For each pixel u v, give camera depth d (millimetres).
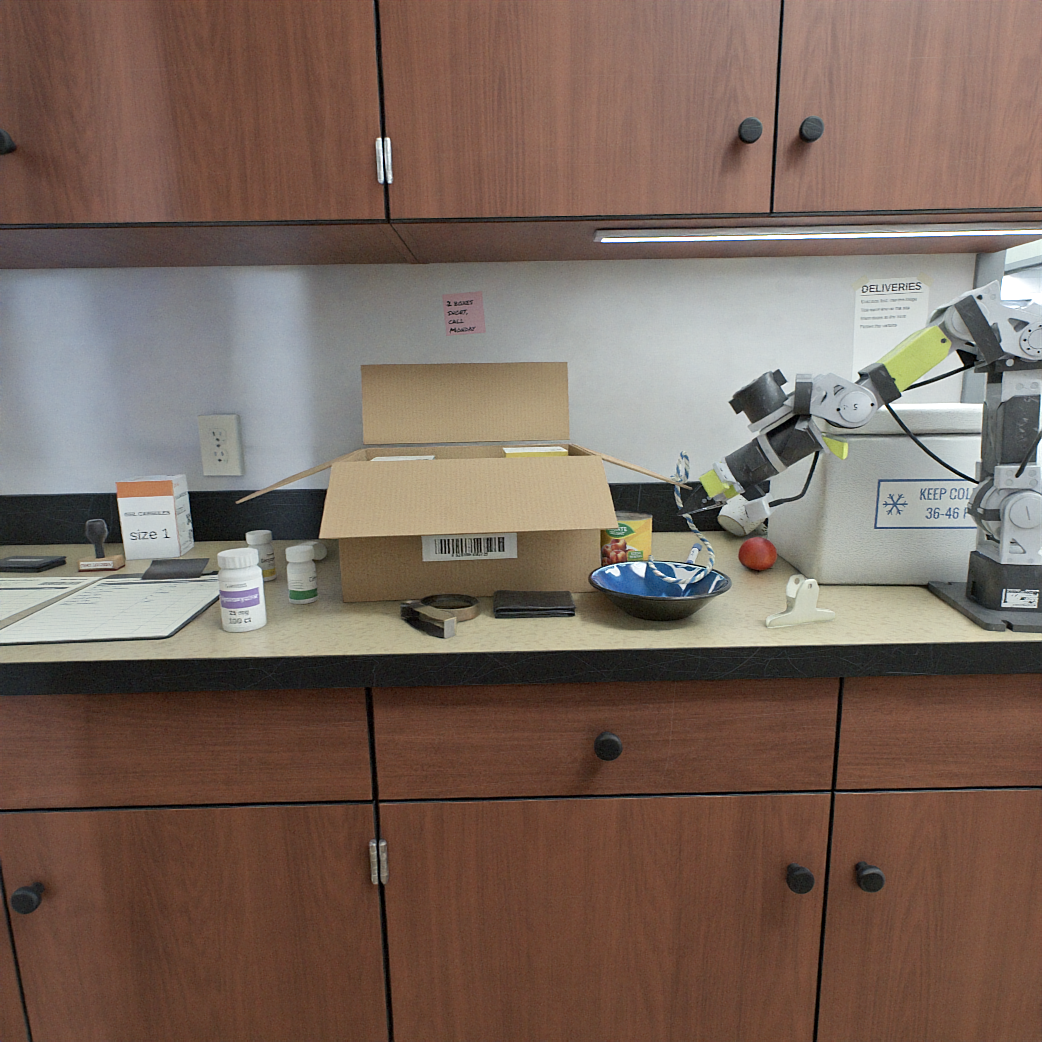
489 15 910
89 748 785
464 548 938
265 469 1354
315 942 838
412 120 933
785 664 759
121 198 948
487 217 959
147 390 1322
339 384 1324
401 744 788
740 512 1264
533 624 838
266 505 1347
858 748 795
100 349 1306
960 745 796
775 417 854
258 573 836
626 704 781
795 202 960
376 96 927
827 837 819
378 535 811
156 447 1343
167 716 778
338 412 1334
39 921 827
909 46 923
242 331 1302
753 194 957
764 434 886
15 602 969
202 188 947
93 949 836
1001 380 837
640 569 948
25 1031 857
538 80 926
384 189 951
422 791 800
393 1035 866
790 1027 870
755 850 820
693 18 913
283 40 913
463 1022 863
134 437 1339
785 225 1029
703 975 853
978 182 957
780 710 785
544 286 1293
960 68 929
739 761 797
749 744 793
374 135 936
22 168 940
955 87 934
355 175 946
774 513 1177
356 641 792
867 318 1310
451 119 934
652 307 1303
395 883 823
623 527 963
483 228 1011
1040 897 837
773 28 917
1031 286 9730
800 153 947
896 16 916
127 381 1318
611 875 824
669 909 834
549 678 759
